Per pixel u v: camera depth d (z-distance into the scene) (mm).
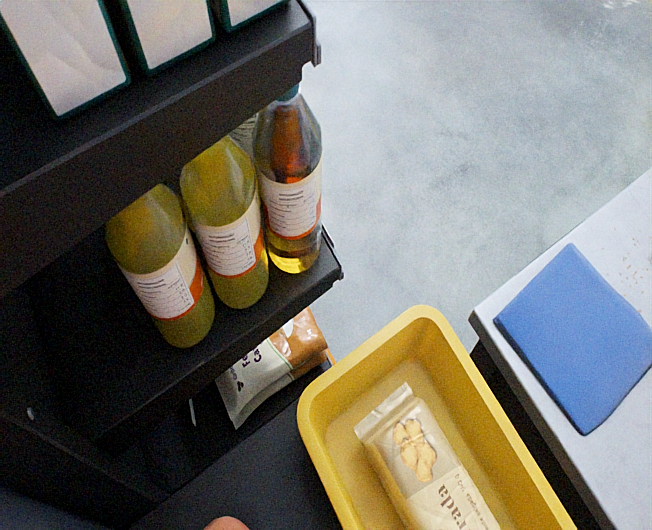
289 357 874
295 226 568
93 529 652
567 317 617
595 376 587
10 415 400
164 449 914
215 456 908
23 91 332
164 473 898
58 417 577
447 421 577
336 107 1898
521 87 1925
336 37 2048
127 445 646
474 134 1836
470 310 1559
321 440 558
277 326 675
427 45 2022
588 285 633
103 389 600
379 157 1801
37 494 513
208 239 510
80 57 295
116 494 641
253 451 569
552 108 1881
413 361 606
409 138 1833
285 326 896
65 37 282
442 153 1804
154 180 368
